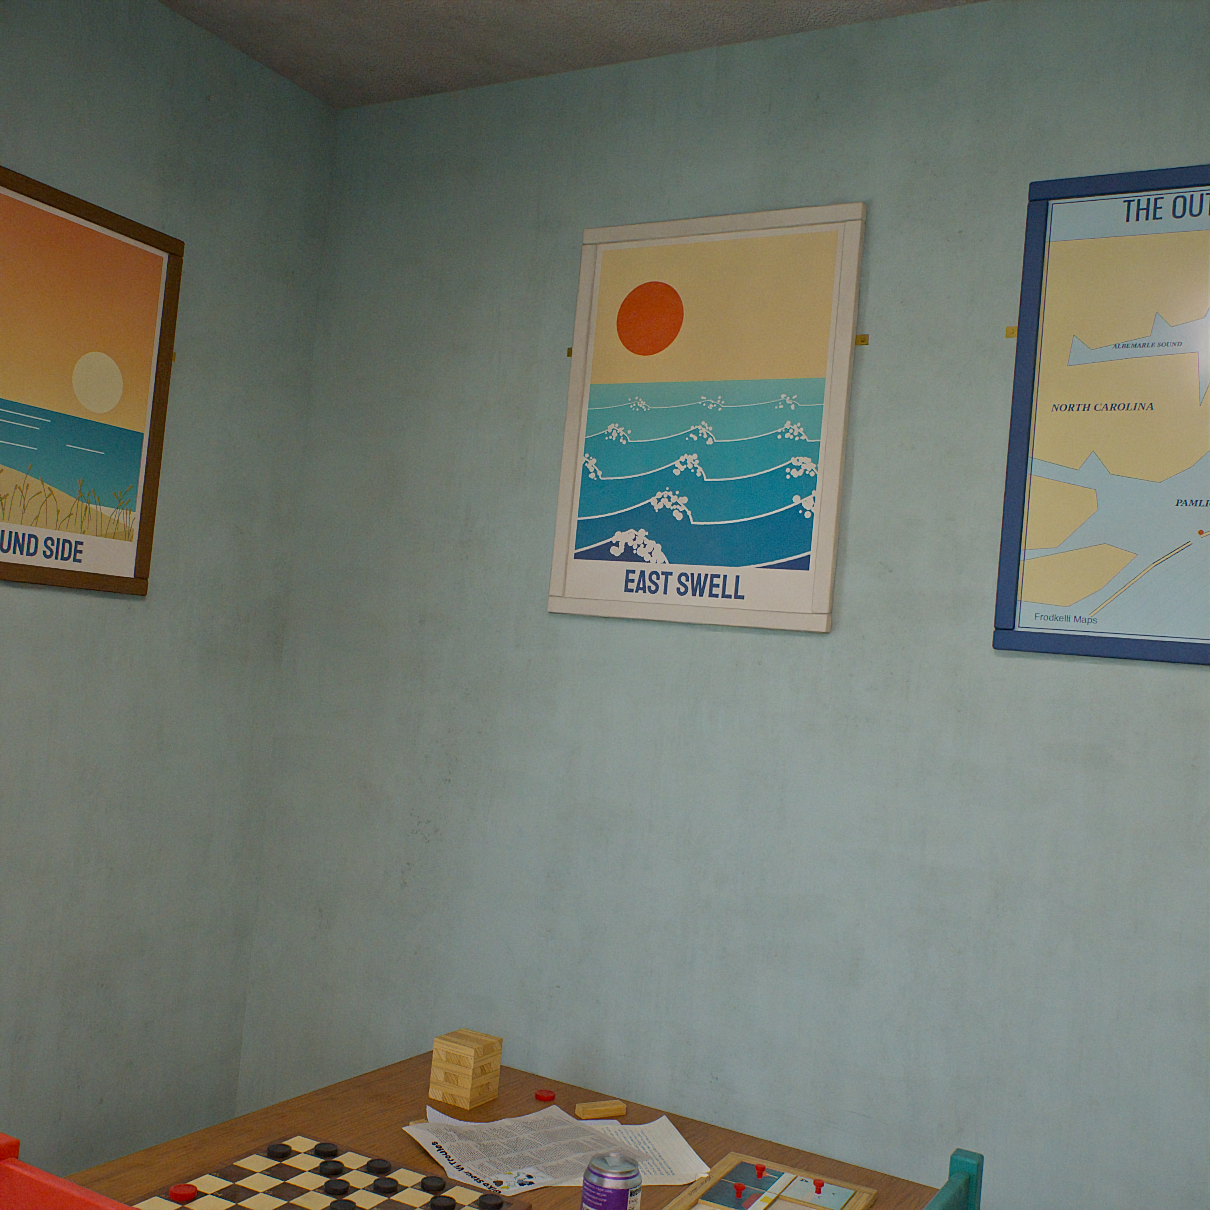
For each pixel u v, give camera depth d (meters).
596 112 2.275
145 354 2.195
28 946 2.083
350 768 2.425
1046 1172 1.773
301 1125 1.832
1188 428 1.750
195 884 2.376
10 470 1.992
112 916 2.221
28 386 2.010
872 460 1.977
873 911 1.920
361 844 2.398
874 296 1.997
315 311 2.555
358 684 2.432
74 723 2.133
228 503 2.390
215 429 2.353
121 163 2.147
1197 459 1.741
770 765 2.017
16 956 2.065
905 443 1.954
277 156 2.444
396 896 2.349
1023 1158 1.789
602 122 2.267
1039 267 1.857
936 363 1.940
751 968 2.006
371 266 2.500
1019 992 1.810
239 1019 2.491
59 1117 2.153
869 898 1.924
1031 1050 1.796
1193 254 1.765
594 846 2.158
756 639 2.046
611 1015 2.117
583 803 2.175
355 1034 2.369
